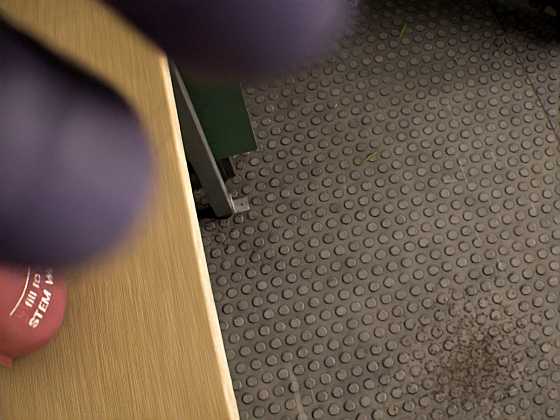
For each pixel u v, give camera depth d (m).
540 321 1.179
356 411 1.152
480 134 1.347
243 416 1.169
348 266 1.263
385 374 1.174
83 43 0.525
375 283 1.244
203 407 0.399
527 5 1.471
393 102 1.398
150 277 0.437
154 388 0.406
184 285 0.432
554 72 1.390
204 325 0.420
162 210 0.456
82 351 0.421
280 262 1.281
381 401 1.155
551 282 1.206
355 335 1.208
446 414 1.132
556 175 1.292
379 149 1.356
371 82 1.423
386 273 1.250
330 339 1.210
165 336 0.420
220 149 1.238
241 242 1.305
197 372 0.408
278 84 1.445
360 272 1.256
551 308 1.186
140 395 0.405
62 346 0.423
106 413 0.403
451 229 1.271
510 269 1.226
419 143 1.353
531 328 1.176
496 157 1.322
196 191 1.361
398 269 1.250
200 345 0.415
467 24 1.463
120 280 0.438
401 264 1.254
